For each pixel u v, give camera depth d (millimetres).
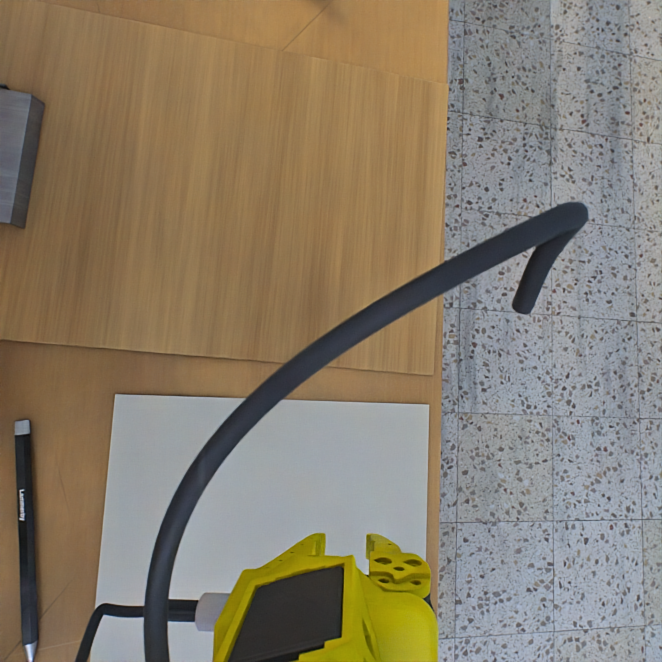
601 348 1390
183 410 299
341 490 313
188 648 286
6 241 288
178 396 300
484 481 1280
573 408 1353
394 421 325
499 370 1321
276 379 66
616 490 1354
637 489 1367
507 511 1284
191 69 321
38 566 277
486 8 1430
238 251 315
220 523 297
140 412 294
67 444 287
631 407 1390
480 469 1281
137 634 282
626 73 1507
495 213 1367
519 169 1397
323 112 337
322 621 96
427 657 127
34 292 289
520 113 1417
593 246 1420
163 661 76
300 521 306
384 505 318
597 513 1335
